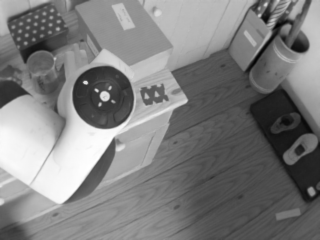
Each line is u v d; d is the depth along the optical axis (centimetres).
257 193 173.3
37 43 92.5
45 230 146.9
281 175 180.2
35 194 112.0
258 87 197.1
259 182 176.5
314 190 175.9
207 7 152.7
